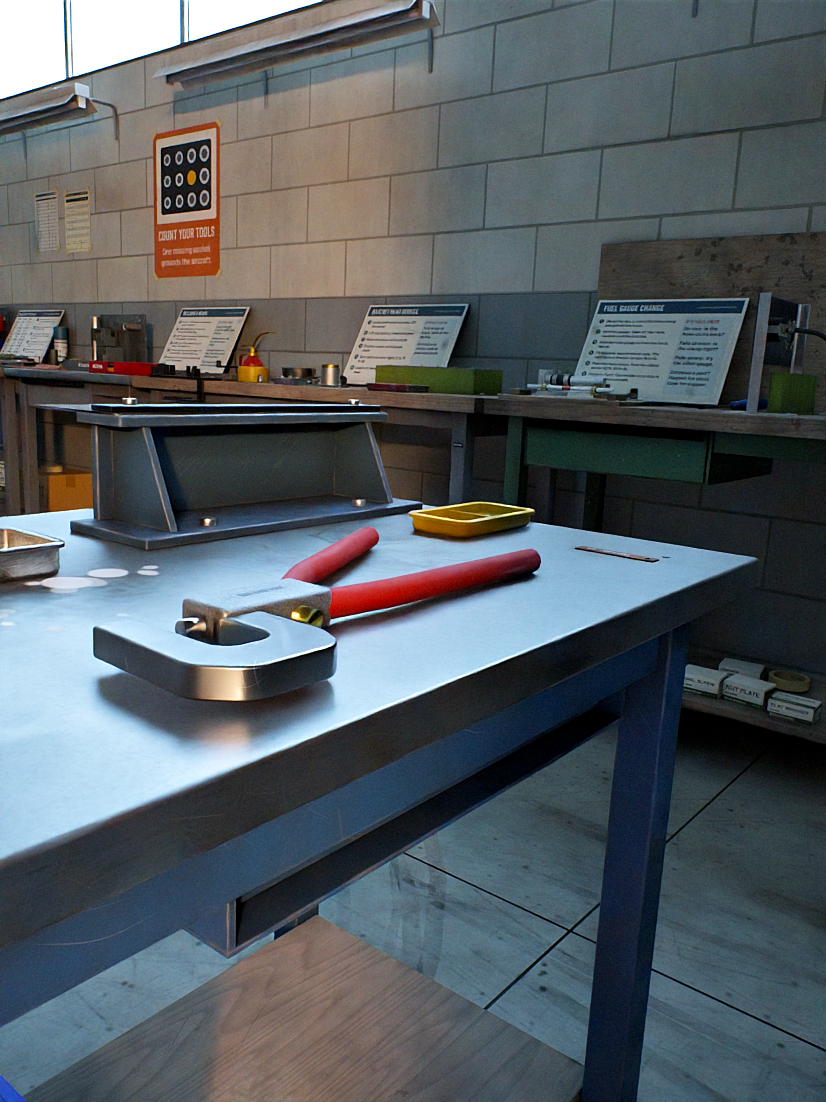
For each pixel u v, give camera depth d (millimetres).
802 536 2415
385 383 2673
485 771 718
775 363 2102
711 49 2397
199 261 3812
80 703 417
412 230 3092
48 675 452
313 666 437
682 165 2485
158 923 406
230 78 3236
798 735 1986
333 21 2753
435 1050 996
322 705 428
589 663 595
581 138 2661
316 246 3382
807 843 1930
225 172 3641
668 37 2463
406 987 1096
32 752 363
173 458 886
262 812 374
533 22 2708
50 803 323
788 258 2308
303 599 531
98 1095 915
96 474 824
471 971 1468
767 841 1931
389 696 444
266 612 509
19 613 558
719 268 2420
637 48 2521
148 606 587
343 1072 959
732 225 2422
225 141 3617
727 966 1509
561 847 1868
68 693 429
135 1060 963
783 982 1475
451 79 2915
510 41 2765
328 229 3333
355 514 955
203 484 920
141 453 803
